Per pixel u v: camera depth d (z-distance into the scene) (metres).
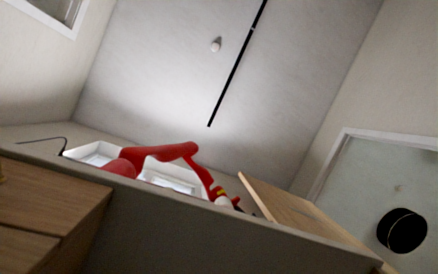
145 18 1.788
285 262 0.405
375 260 0.446
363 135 1.673
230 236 0.374
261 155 2.206
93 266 0.339
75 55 1.520
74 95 1.721
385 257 2.785
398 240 2.515
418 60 1.493
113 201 0.326
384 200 2.607
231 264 0.385
